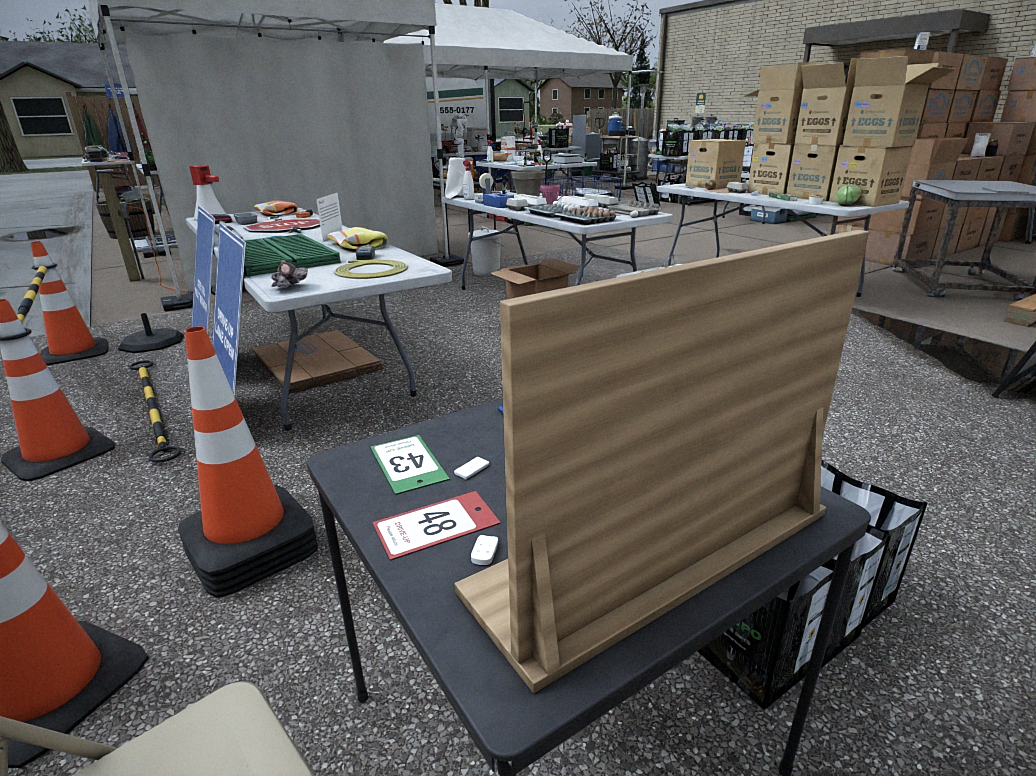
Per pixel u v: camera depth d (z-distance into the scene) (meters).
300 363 3.382
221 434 1.757
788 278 0.752
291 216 3.934
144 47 4.073
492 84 13.554
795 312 0.788
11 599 1.342
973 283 4.953
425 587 0.859
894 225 5.446
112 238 7.421
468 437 1.258
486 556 0.901
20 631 1.362
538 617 0.683
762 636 1.388
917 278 4.825
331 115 4.843
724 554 0.886
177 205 4.465
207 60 4.289
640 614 0.783
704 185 5.071
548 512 0.648
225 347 2.708
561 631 0.740
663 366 0.673
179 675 1.553
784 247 0.731
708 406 0.750
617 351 0.622
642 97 12.478
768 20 12.144
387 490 1.084
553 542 0.671
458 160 4.582
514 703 0.687
